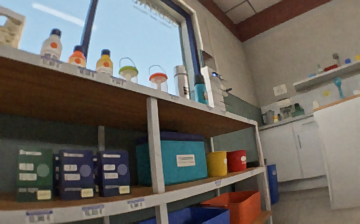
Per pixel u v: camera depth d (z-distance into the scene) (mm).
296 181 1982
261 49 3081
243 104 2396
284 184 2075
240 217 860
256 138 1238
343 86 2103
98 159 489
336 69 1976
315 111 1223
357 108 987
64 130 703
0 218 196
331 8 2264
